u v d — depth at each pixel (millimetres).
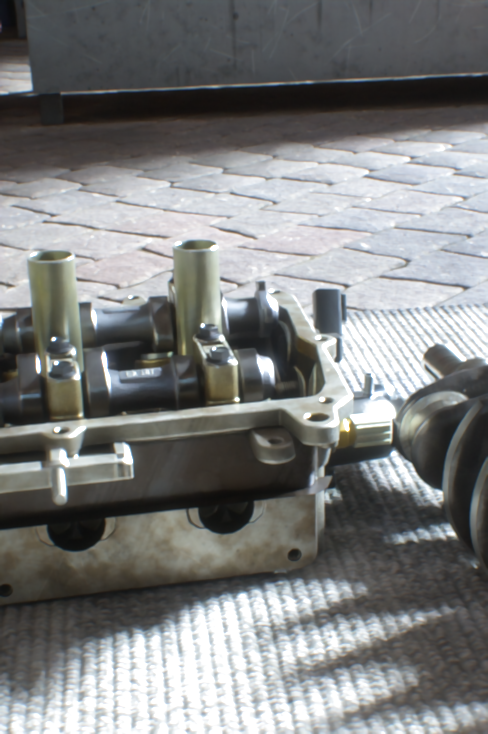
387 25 2212
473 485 633
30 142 2052
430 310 1091
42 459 579
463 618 613
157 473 611
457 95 2426
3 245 1398
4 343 707
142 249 1365
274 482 627
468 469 629
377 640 596
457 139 1953
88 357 613
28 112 2384
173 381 616
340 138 2003
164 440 604
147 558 638
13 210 1563
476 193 1578
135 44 2173
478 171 1704
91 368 611
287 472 626
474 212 1474
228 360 603
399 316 1078
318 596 636
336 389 618
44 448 580
